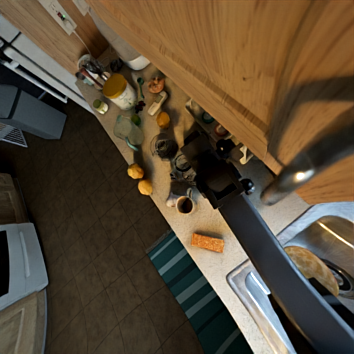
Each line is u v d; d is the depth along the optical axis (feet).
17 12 3.091
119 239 6.068
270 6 0.267
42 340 6.123
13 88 6.675
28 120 7.060
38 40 3.292
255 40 0.317
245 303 1.955
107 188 6.746
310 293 0.821
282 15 0.266
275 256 0.873
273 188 0.294
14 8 3.070
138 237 5.842
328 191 0.468
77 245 6.630
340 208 1.876
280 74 0.339
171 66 0.825
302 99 0.302
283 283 0.847
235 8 0.295
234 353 4.320
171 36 0.569
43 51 3.454
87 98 3.750
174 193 2.571
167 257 5.346
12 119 6.670
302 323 0.821
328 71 0.240
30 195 8.271
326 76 0.246
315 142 0.223
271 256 0.879
